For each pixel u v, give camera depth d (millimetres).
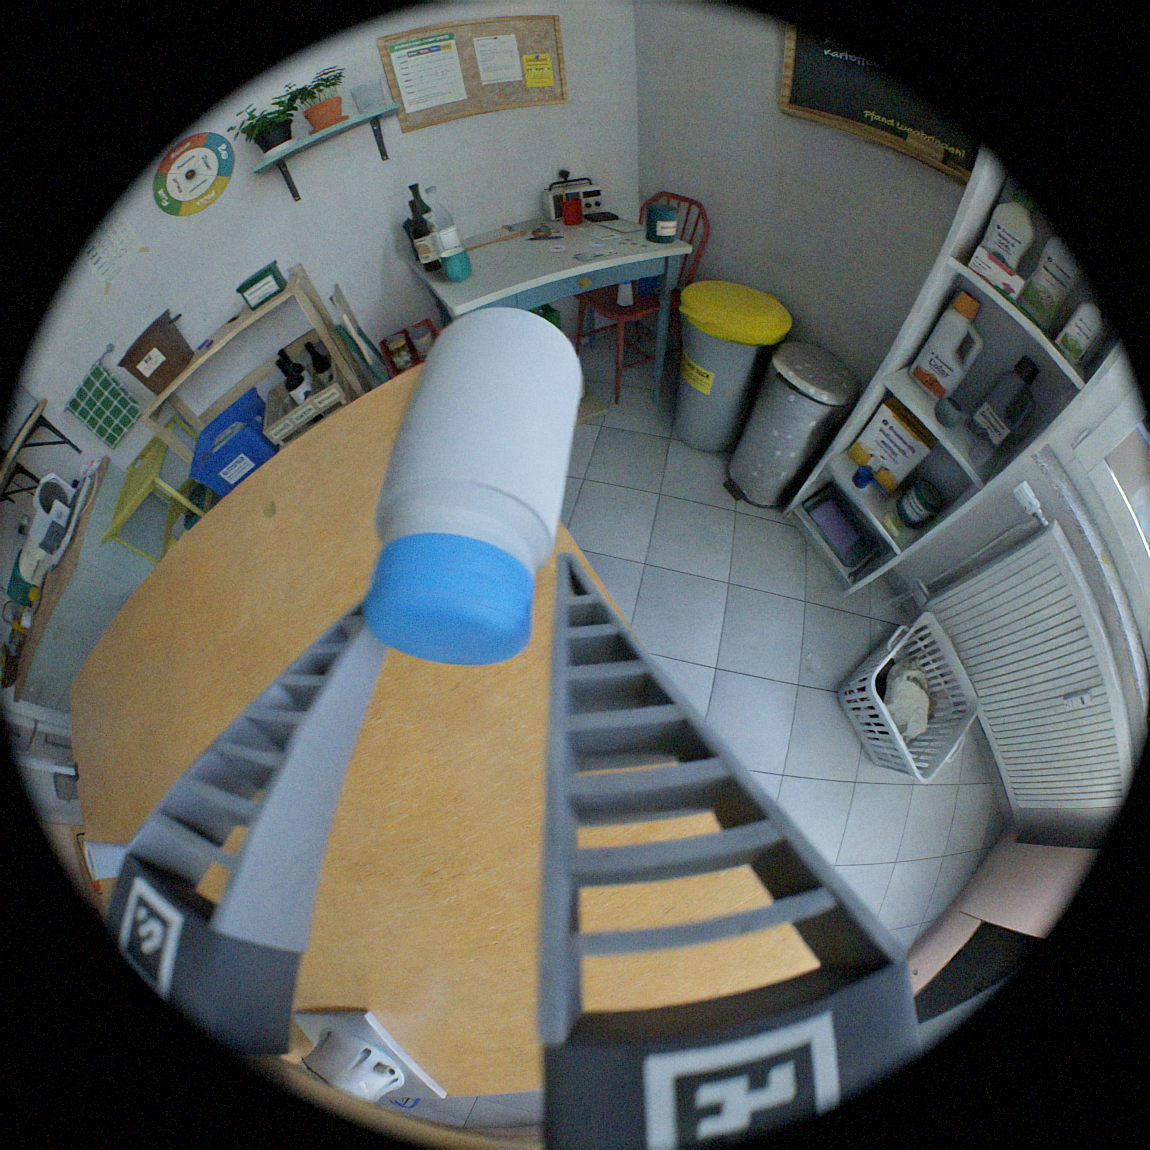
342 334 745
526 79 496
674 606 1198
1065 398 245
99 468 626
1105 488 260
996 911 348
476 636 71
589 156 877
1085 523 326
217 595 524
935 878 669
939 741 760
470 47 315
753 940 281
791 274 848
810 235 684
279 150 339
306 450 641
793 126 413
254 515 589
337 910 315
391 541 72
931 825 771
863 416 789
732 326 858
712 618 1171
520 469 80
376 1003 248
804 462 1044
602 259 817
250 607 507
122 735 408
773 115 420
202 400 899
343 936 297
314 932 295
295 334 983
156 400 619
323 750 55
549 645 451
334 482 591
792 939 271
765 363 999
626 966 285
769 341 888
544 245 899
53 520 386
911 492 799
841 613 1132
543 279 797
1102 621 286
